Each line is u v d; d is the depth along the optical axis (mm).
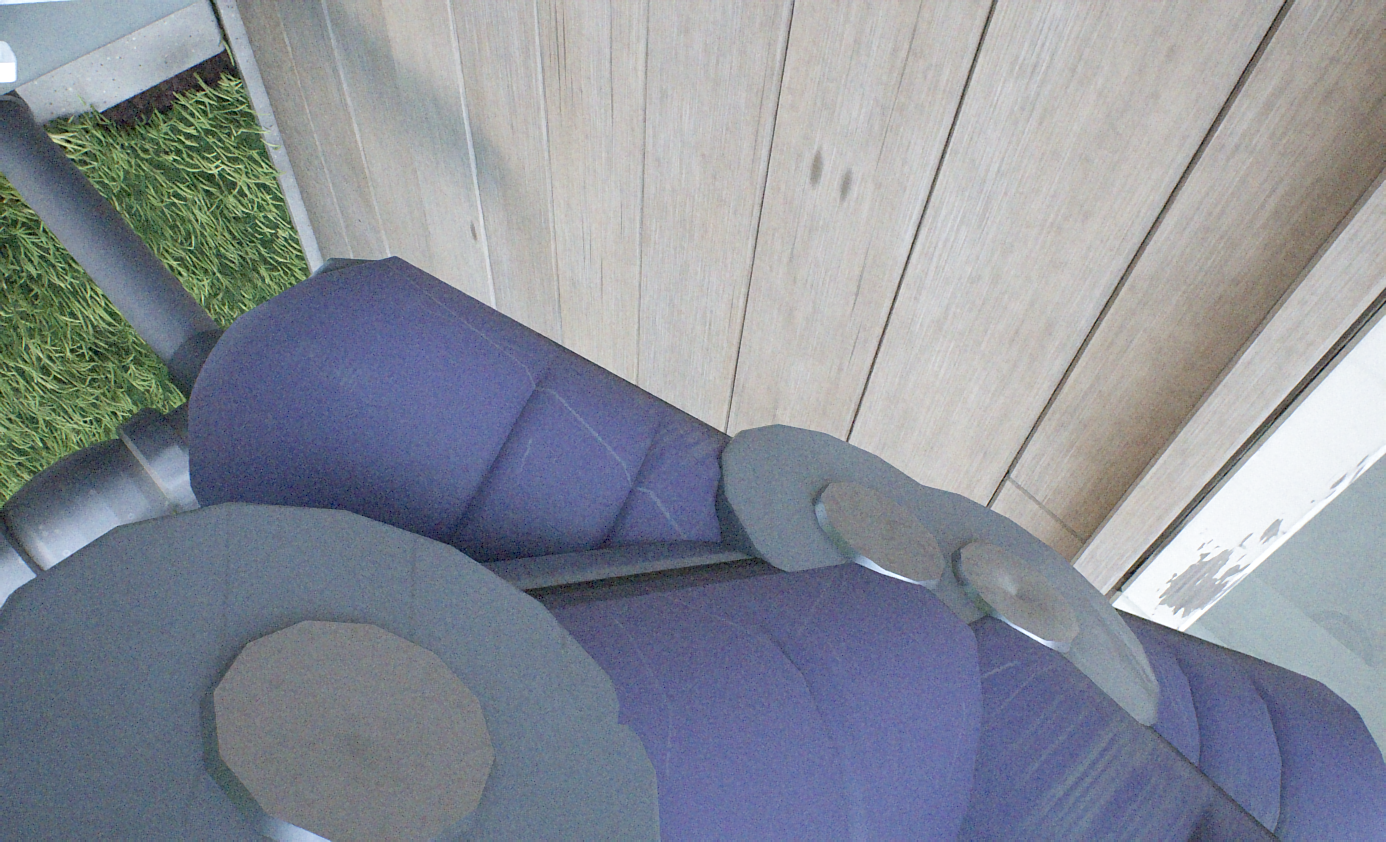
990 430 756
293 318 57
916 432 823
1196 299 566
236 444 56
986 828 52
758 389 964
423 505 55
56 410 1626
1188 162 528
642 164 898
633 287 1033
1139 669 65
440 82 1082
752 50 710
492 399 57
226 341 59
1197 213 536
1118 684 62
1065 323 645
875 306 770
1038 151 586
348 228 1596
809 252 791
